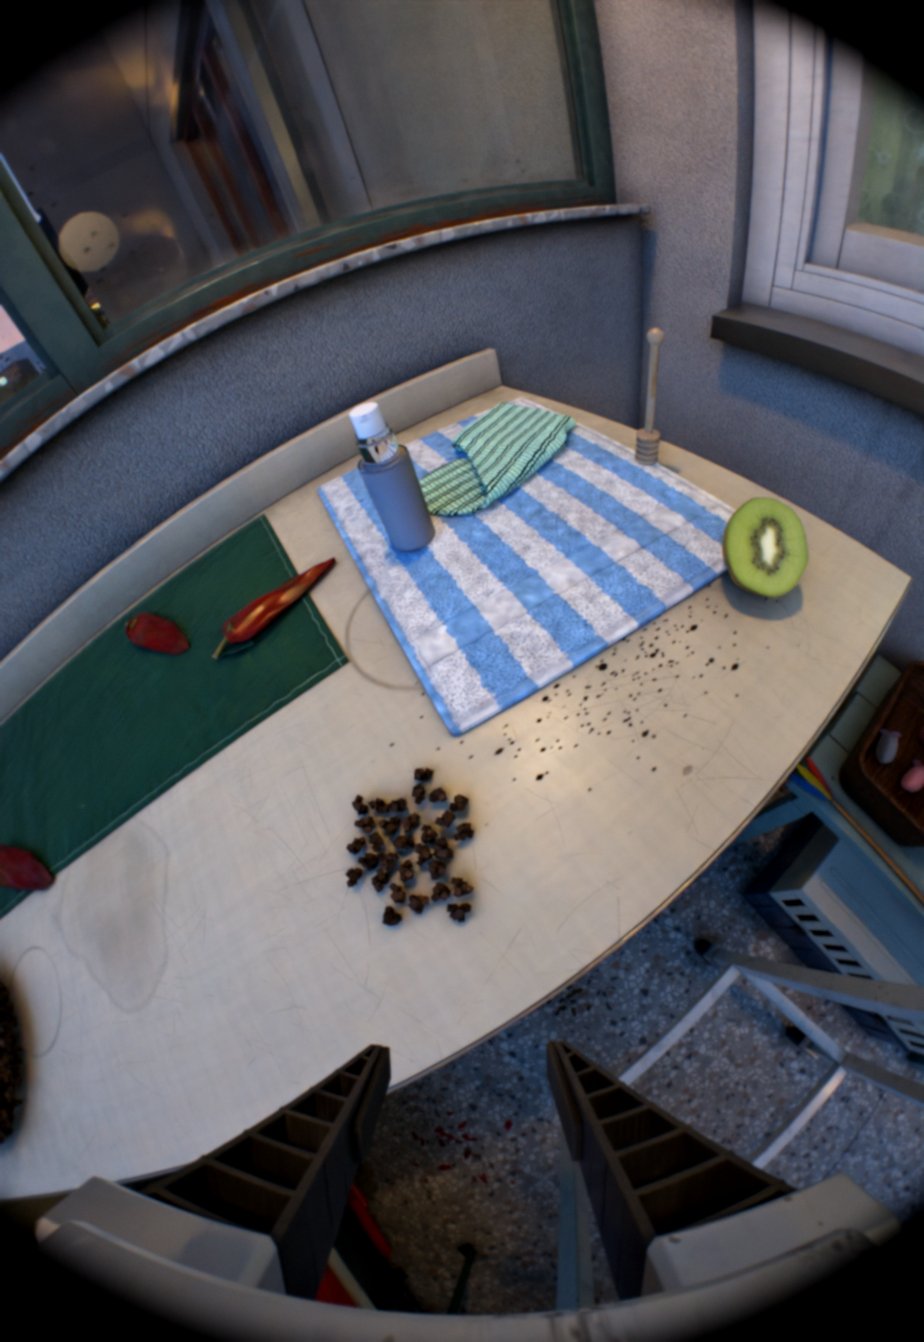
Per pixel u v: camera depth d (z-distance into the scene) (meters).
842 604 0.198
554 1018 0.661
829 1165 0.311
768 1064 0.487
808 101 0.148
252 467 0.374
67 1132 0.106
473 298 0.391
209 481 0.380
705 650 0.207
